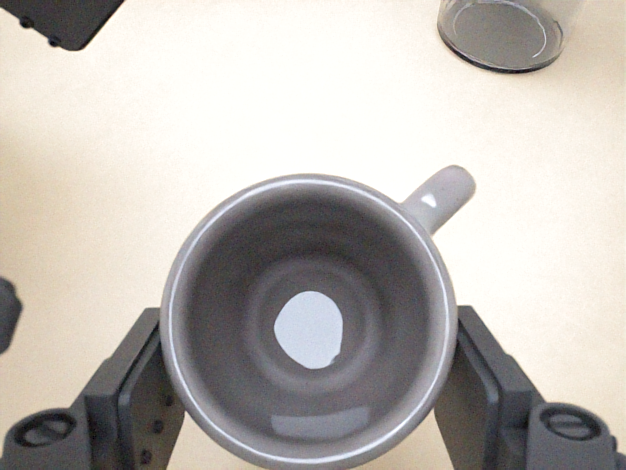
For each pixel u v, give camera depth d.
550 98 0.303
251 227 0.126
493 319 0.232
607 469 0.077
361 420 0.117
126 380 0.098
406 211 0.117
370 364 0.149
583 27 0.337
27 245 0.246
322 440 0.112
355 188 0.117
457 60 0.318
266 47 0.319
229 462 0.200
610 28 0.337
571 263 0.248
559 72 0.315
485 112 0.296
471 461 0.105
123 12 0.333
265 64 0.312
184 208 0.258
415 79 0.308
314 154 0.278
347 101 0.298
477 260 0.247
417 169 0.274
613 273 0.246
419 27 0.333
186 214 0.257
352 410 0.127
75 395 0.211
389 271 0.135
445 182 0.122
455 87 0.306
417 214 0.118
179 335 0.112
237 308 0.149
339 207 0.122
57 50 0.314
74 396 0.211
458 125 0.291
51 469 0.077
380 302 0.151
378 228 0.122
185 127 0.285
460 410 0.113
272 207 0.121
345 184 0.117
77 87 0.299
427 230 0.117
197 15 0.333
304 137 0.283
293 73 0.308
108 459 0.089
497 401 0.095
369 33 0.328
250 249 0.136
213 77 0.305
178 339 0.111
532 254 0.250
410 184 0.269
